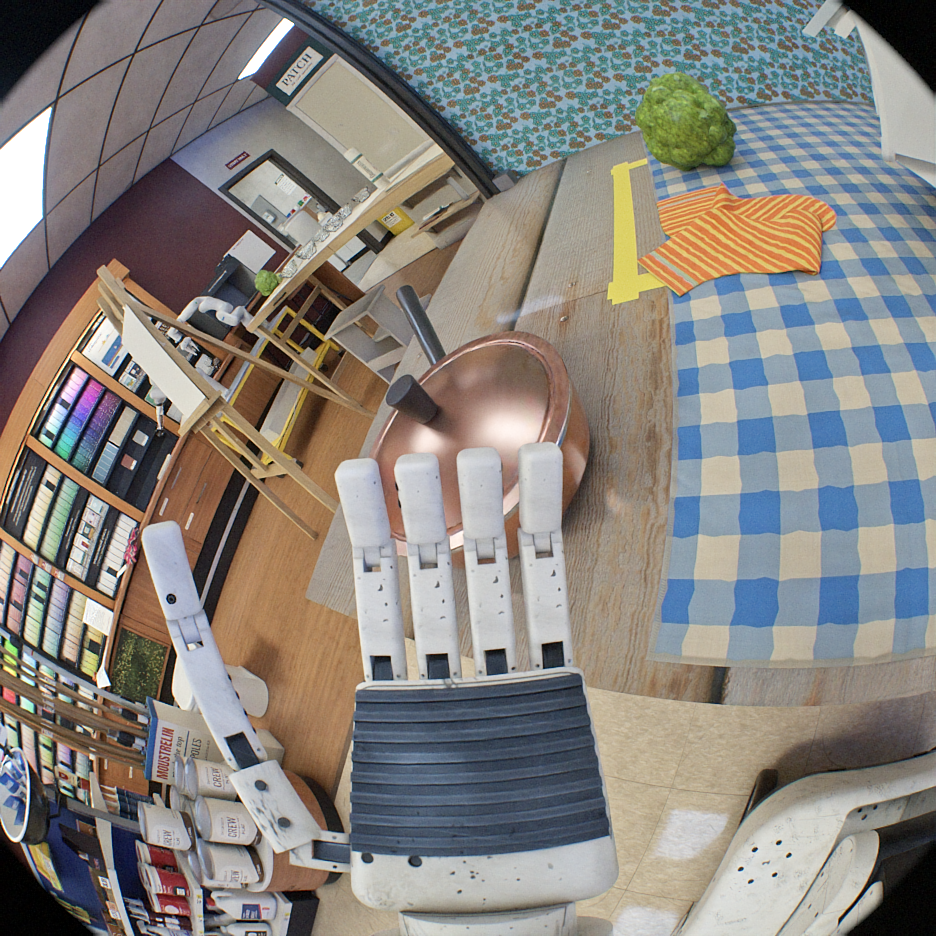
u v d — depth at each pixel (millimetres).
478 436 248
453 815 83
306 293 3886
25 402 1503
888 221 157
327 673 1454
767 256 248
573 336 363
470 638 274
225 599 2518
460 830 79
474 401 262
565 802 83
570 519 273
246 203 5162
